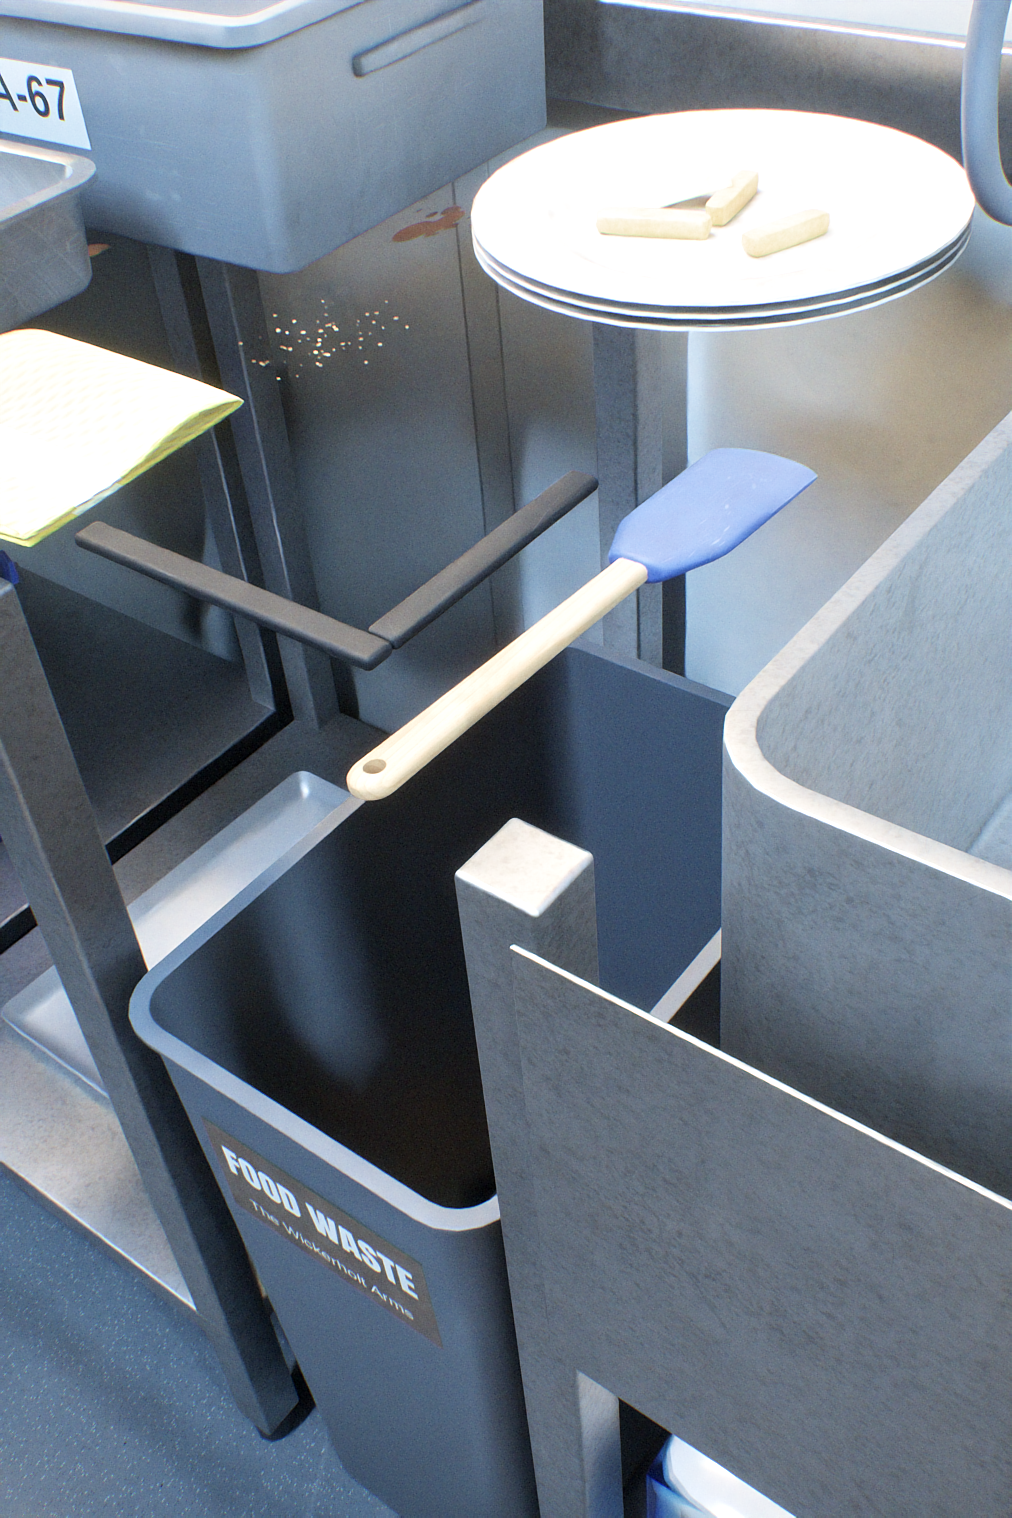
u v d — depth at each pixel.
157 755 1.647
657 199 0.842
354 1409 1.087
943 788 0.788
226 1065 0.948
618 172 0.879
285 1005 0.977
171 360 1.556
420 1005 1.116
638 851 1.162
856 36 0.905
